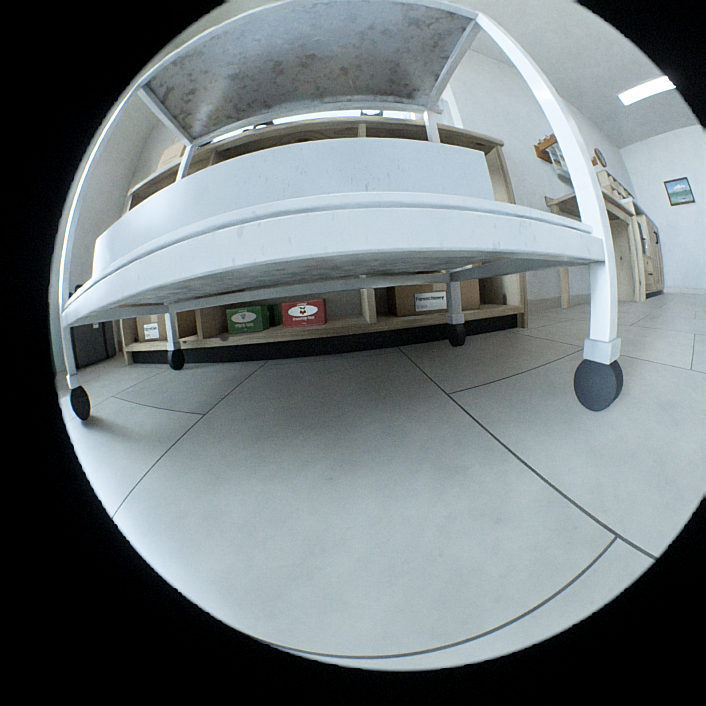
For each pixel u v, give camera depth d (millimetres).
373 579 59
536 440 173
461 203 135
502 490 124
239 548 56
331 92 422
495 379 349
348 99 470
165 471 88
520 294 746
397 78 398
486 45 910
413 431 232
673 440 60
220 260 94
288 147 162
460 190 202
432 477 155
